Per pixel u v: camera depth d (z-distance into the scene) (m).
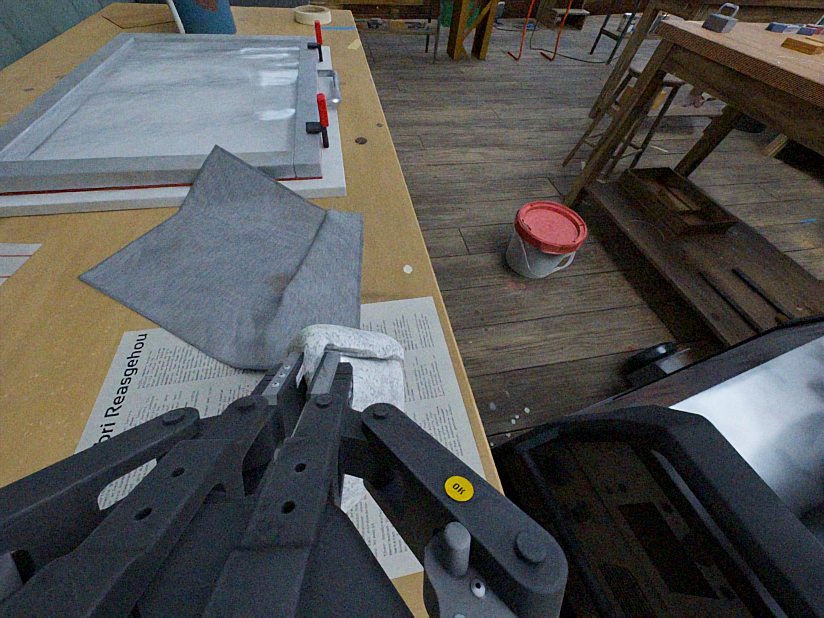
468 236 1.665
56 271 0.307
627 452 0.365
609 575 0.427
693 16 1.858
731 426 0.344
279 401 0.100
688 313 1.427
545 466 0.490
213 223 0.360
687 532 0.318
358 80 0.655
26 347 0.258
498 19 4.740
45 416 0.227
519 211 1.397
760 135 2.678
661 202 1.525
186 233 0.348
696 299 1.247
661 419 0.288
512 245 1.482
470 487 0.064
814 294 1.301
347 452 0.087
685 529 0.319
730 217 1.479
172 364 0.255
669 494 0.310
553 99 2.911
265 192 0.379
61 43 0.688
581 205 1.898
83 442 0.217
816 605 0.199
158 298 0.292
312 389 0.103
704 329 1.377
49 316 0.276
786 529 0.219
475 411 0.246
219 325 0.278
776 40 1.109
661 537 0.342
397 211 0.395
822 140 0.859
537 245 1.308
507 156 2.211
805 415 0.356
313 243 0.339
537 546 0.051
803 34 1.189
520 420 1.089
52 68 0.603
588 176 1.687
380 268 0.334
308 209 0.384
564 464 0.460
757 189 2.131
